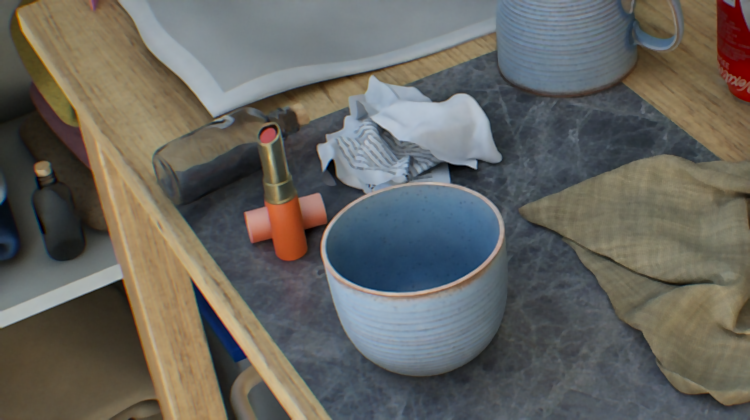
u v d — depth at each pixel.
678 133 1.045
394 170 1.018
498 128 1.062
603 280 0.921
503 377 0.873
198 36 1.184
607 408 0.849
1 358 1.743
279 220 0.946
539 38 1.066
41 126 1.714
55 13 1.228
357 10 1.196
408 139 1.012
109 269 1.560
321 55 1.133
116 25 1.206
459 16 1.180
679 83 1.093
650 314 0.874
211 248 0.978
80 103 1.124
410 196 0.890
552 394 0.860
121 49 1.177
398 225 0.896
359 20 1.187
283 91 1.116
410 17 1.184
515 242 0.966
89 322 1.773
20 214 1.638
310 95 1.110
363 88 1.113
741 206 0.961
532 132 1.056
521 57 1.080
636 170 0.990
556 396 0.859
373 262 0.896
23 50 1.619
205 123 1.090
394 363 0.847
